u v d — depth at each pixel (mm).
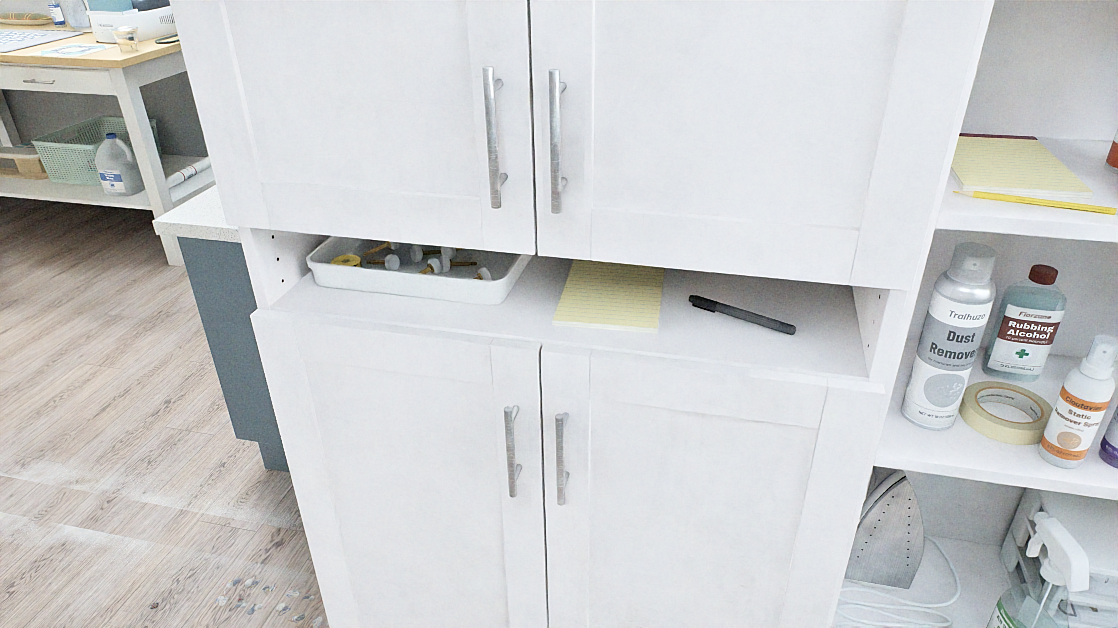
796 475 914
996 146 948
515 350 910
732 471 934
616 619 1124
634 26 701
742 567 1011
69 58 2967
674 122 737
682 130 739
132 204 3304
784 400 856
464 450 1024
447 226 846
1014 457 951
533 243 831
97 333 2916
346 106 810
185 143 3887
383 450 1061
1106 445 931
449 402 987
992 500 1308
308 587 1867
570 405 932
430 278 981
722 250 783
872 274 758
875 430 848
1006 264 1101
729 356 882
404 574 1190
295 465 1109
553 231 818
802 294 1008
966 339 924
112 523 2059
